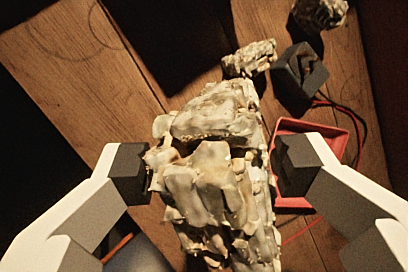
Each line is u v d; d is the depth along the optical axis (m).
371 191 0.054
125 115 0.329
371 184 0.055
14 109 1.035
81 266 0.051
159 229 0.396
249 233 0.061
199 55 0.337
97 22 0.289
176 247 0.416
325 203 0.065
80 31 0.286
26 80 0.284
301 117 0.419
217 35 0.337
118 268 0.603
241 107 0.070
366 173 0.511
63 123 0.309
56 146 1.126
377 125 0.481
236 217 0.056
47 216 0.052
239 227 0.056
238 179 0.056
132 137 0.341
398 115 0.434
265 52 0.299
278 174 0.079
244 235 0.064
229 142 0.057
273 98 0.391
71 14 0.279
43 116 1.075
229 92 0.066
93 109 0.315
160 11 0.307
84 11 0.282
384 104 0.447
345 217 0.061
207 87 0.074
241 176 0.057
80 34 0.287
